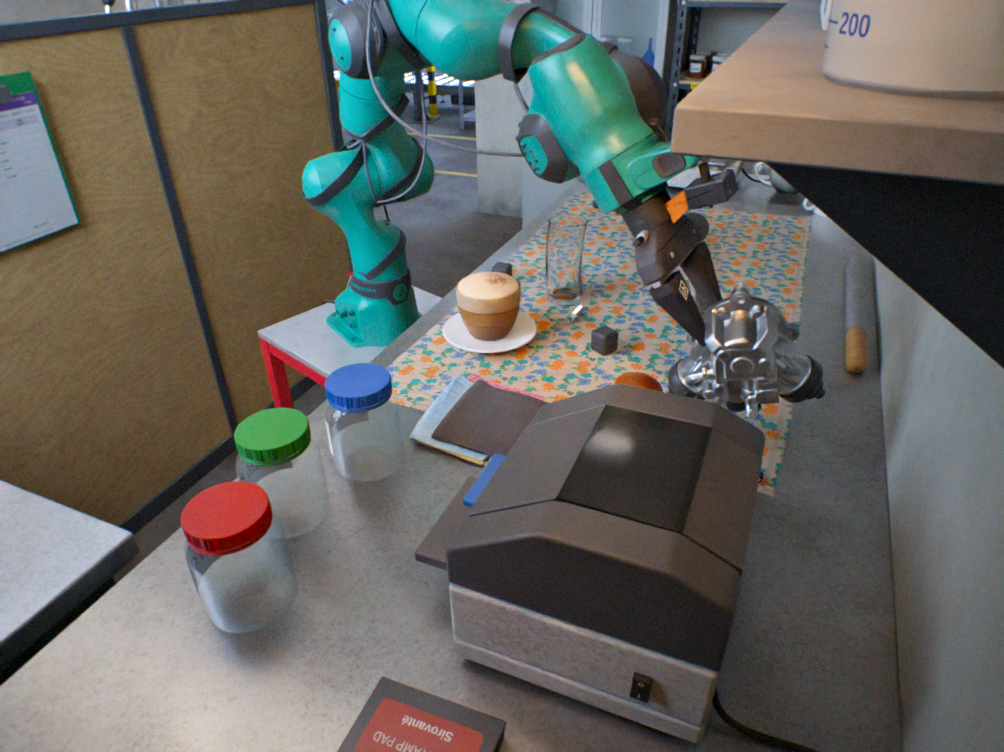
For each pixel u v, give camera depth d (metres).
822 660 0.580
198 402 2.111
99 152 1.644
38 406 1.630
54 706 0.553
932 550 0.554
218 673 0.579
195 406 2.102
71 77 1.542
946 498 0.547
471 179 4.973
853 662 0.577
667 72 3.214
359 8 0.943
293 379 2.525
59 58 1.508
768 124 0.289
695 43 3.378
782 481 0.776
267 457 0.658
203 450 2.171
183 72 1.817
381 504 0.755
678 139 0.307
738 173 1.697
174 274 1.928
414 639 0.606
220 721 0.542
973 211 0.348
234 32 1.947
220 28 1.899
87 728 0.537
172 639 0.608
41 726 0.539
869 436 0.844
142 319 1.858
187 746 0.525
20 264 1.523
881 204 0.363
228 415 2.234
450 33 0.852
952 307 0.374
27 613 0.634
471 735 0.514
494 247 3.829
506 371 0.987
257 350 2.313
